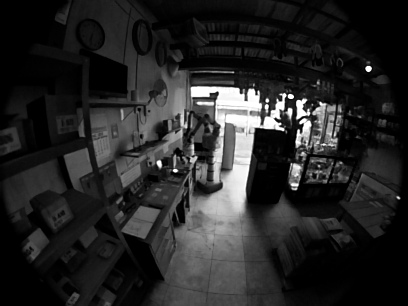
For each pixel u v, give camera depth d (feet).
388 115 3.098
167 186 4.631
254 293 2.583
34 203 0.829
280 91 5.599
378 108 4.027
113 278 1.785
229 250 4.377
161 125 6.380
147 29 3.411
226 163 11.803
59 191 1.642
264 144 7.113
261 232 5.150
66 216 1.108
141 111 4.501
